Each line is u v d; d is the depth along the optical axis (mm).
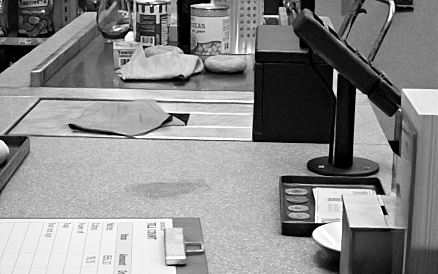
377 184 1378
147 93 1991
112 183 1398
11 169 1412
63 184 1389
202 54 2348
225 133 1691
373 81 1415
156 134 1677
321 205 1292
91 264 1090
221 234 1202
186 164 1497
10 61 5451
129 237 1175
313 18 1404
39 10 5409
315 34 1404
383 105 1422
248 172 1460
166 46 2379
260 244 1170
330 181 1385
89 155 1538
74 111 1836
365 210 988
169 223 1226
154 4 2452
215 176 1438
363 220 958
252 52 2467
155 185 1388
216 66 2200
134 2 2656
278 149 1588
